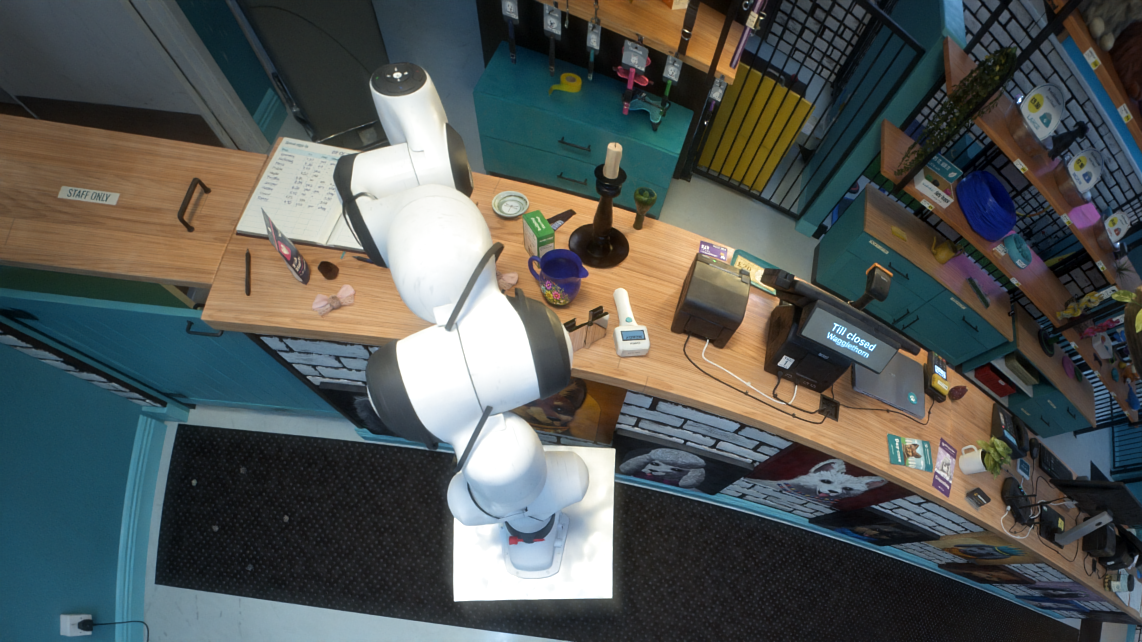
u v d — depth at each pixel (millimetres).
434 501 1506
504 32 825
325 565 1357
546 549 910
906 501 1466
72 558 717
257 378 869
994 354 2128
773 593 2119
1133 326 429
